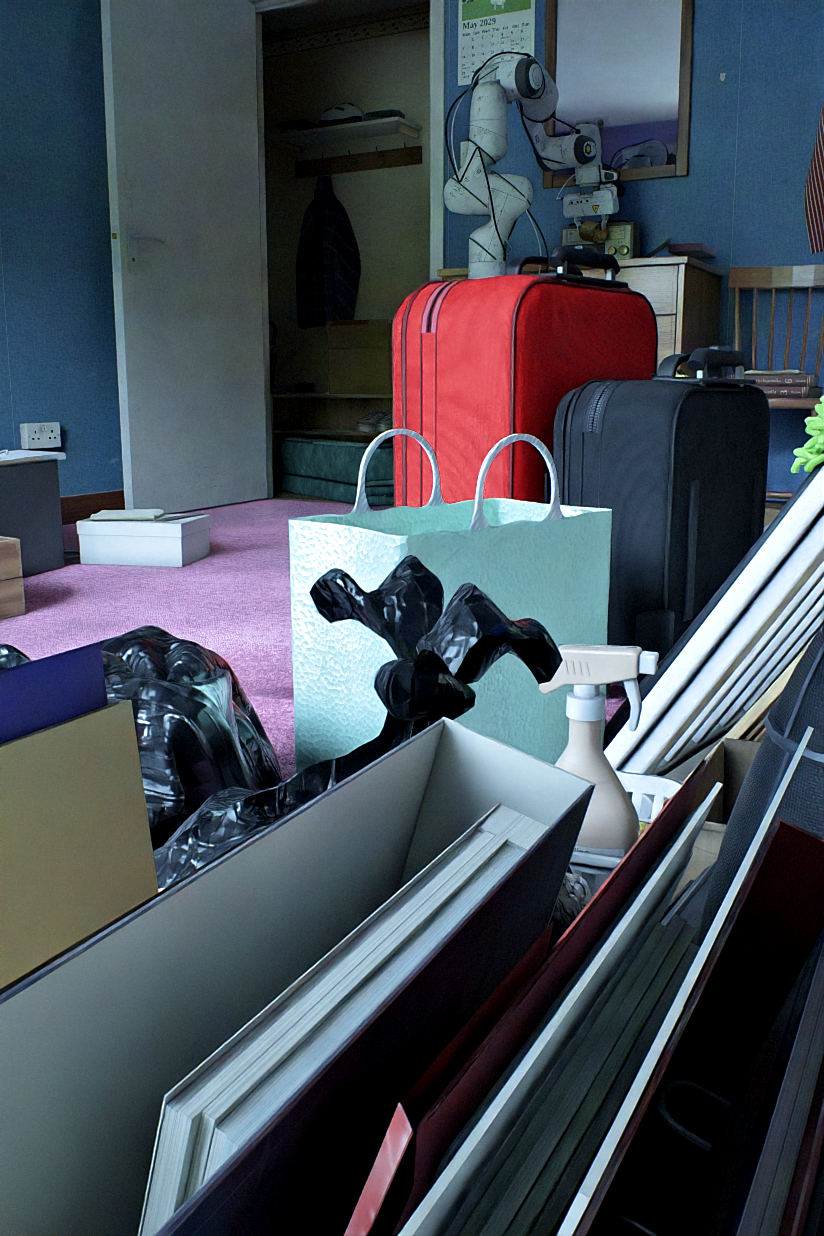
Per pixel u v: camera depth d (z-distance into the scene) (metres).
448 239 3.962
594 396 1.507
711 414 1.502
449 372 1.593
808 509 0.954
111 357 3.905
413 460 1.672
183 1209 0.216
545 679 0.661
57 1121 0.301
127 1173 0.354
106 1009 0.303
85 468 3.855
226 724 0.925
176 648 1.168
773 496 3.288
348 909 0.453
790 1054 0.289
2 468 2.602
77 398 3.785
